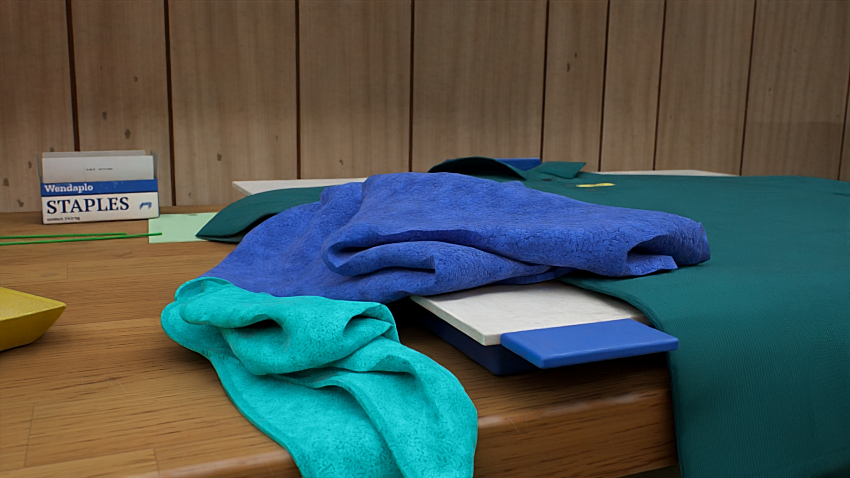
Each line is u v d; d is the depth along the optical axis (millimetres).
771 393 363
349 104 990
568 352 312
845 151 1361
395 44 1001
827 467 370
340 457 290
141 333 425
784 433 364
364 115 1000
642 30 1149
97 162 770
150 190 799
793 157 1314
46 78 849
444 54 1030
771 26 1246
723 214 670
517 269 406
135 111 891
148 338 416
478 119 1066
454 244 397
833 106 1331
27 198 862
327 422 306
